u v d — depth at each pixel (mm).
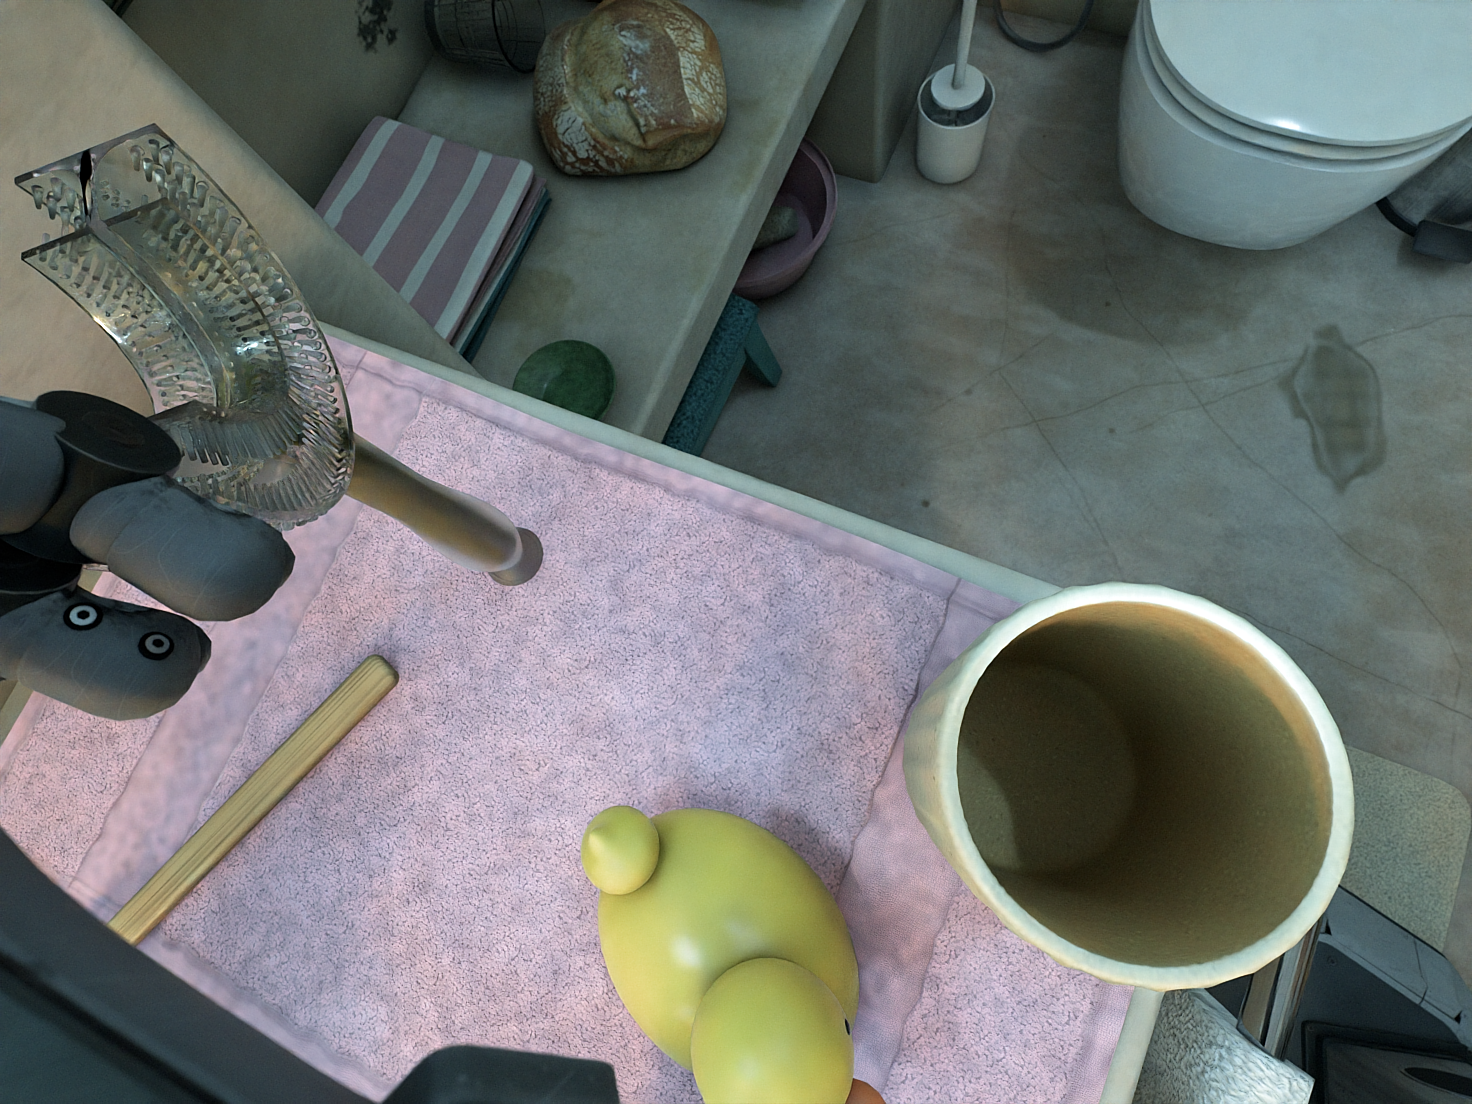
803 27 840
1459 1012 720
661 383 766
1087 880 207
